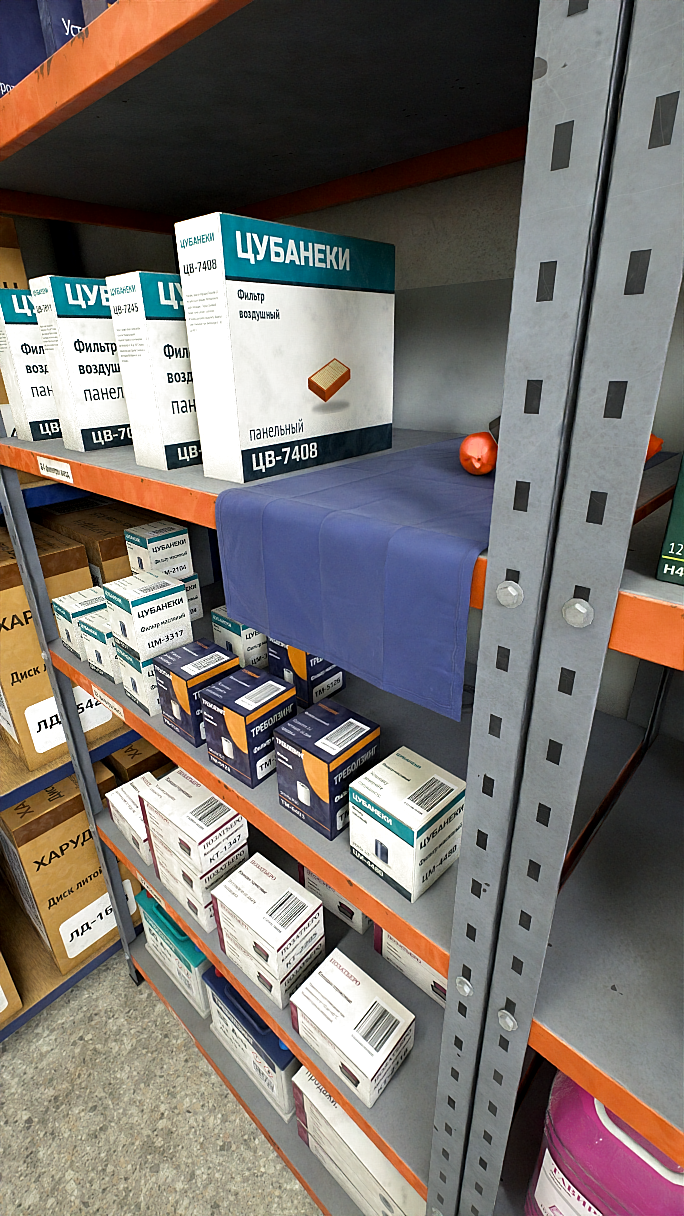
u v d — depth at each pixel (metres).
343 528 0.399
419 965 0.838
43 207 0.830
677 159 0.214
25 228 1.285
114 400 0.737
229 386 0.496
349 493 0.481
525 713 0.344
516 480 0.299
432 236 0.755
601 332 0.250
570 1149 0.506
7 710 1.089
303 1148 1.012
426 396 0.838
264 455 0.539
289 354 0.531
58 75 0.459
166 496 0.555
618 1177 0.477
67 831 1.218
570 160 0.237
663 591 0.279
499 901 0.414
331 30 0.420
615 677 0.777
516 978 0.425
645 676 0.734
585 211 0.239
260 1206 1.024
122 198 0.856
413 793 0.526
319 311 0.545
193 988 1.209
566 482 0.281
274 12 0.396
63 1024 1.312
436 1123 0.582
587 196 0.237
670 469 0.542
